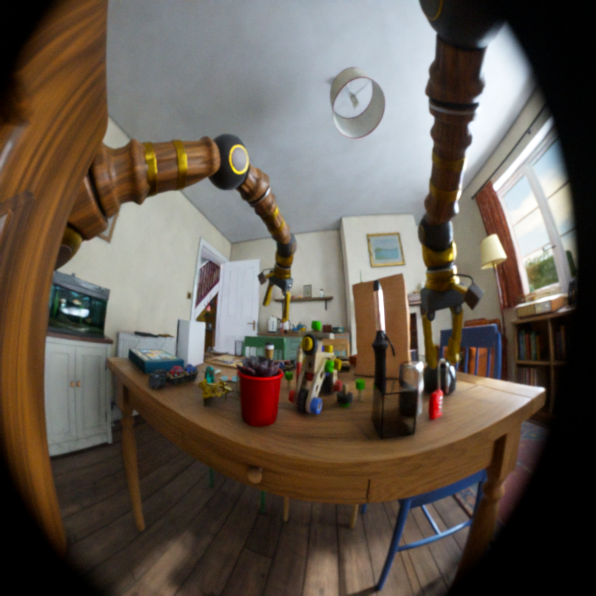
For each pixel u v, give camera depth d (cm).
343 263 265.7
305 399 36.6
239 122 127.8
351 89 92.6
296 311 273.6
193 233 233.9
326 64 80.7
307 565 28.2
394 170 151.1
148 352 57.9
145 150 15.5
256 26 62.6
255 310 282.0
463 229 143.6
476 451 10.7
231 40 69.2
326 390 47.4
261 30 64.9
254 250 328.2
